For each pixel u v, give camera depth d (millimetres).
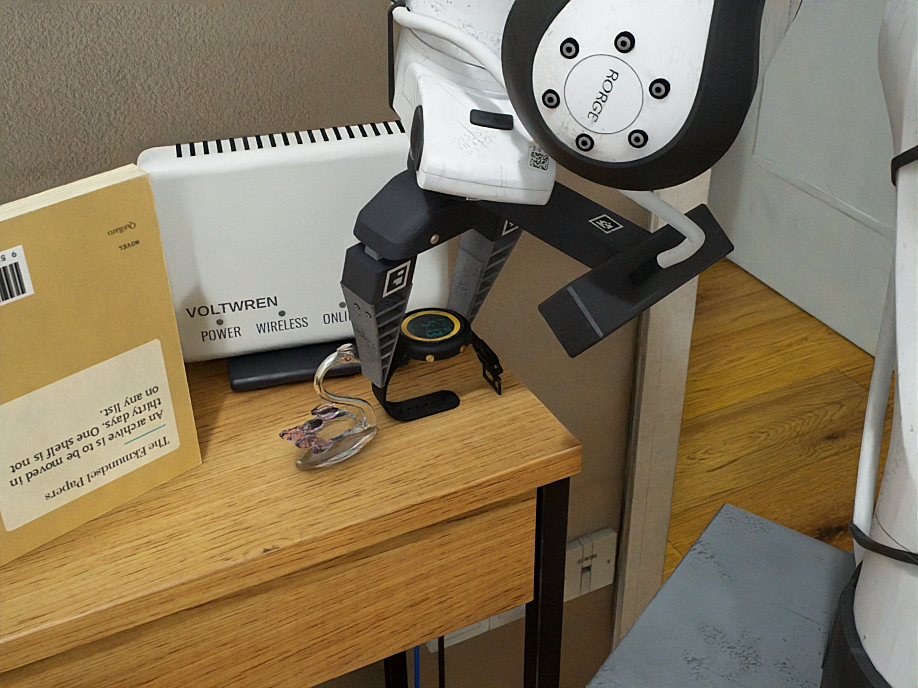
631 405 1193
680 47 390
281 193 673
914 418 355
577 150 424
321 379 626
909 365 356
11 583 577
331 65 846
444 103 517
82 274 552
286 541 601
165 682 618
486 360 694
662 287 533
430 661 1254
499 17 503
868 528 439
